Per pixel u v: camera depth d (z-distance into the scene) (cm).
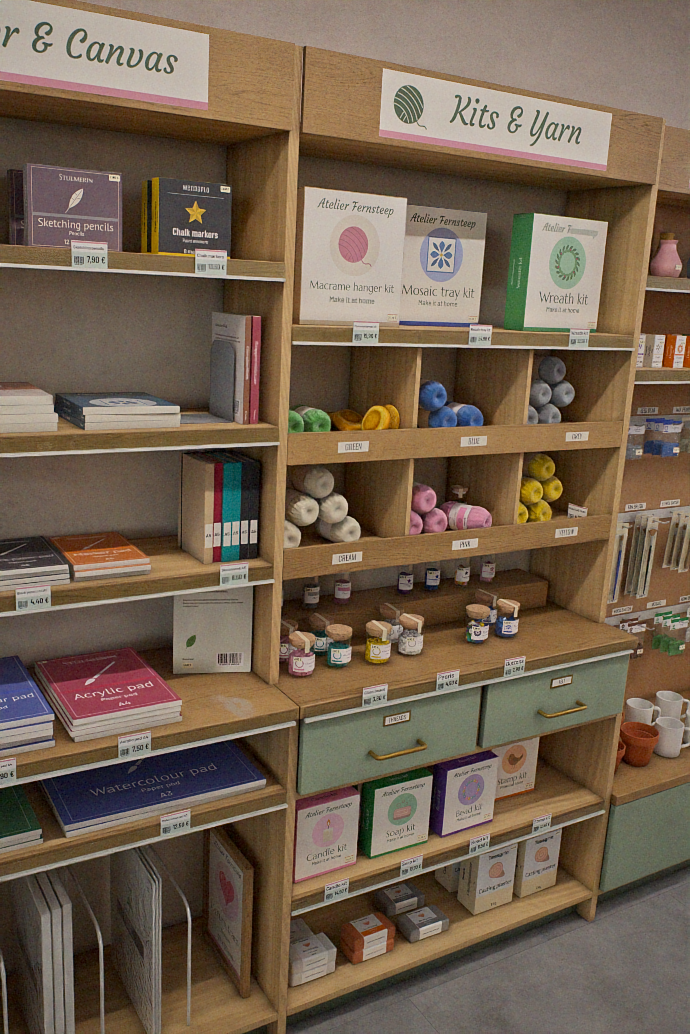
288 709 190.5
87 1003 210.4
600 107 209.5
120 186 169.8
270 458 192.2
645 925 262.4
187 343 204.8
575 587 257.3
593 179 221.5
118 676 189.9
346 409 216.0
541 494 235.1
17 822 175.1
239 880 212.9
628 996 235.0
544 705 229.7
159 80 159.6
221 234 181.2
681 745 278.4
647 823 262.9
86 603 175.0
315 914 244.9
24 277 184.5
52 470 196.1
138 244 194.4
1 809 179.0
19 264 155.4
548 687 228.9
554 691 230.3
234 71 165.9
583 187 238.5
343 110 178.2
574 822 248.0
